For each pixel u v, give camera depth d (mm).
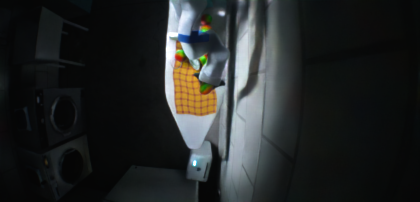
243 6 797
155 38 1822
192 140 1030
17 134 1066
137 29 1810
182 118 1017
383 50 116
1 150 886
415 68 78
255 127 614
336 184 182
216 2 950
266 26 499
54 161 1267
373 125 133
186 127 1022
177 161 1958
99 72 1855
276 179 395
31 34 1172
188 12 461
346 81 184
